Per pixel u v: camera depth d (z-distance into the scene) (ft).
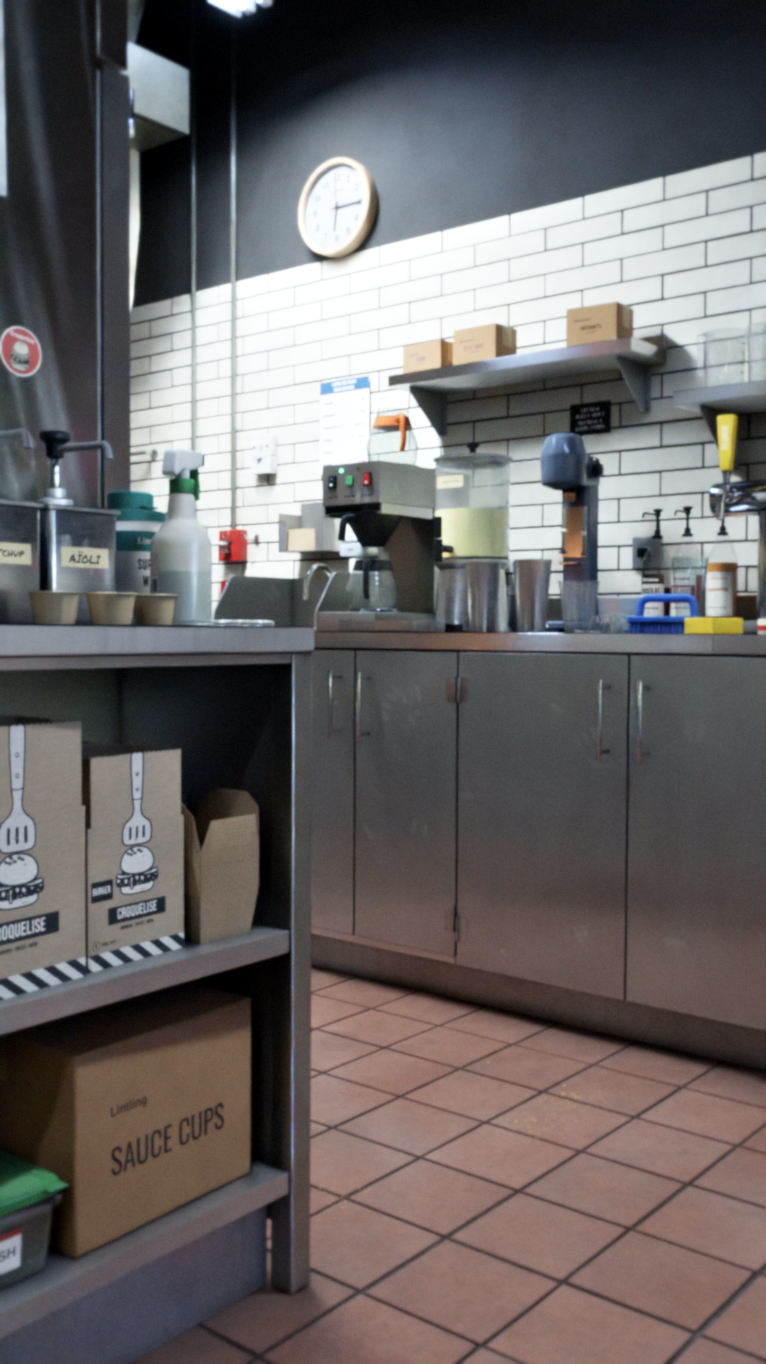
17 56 5.715
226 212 14.410
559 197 11.625
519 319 11.937
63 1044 4.876
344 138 13.259
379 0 12.914
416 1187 6.659
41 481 5.877
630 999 8.832
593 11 11.354
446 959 9.951
